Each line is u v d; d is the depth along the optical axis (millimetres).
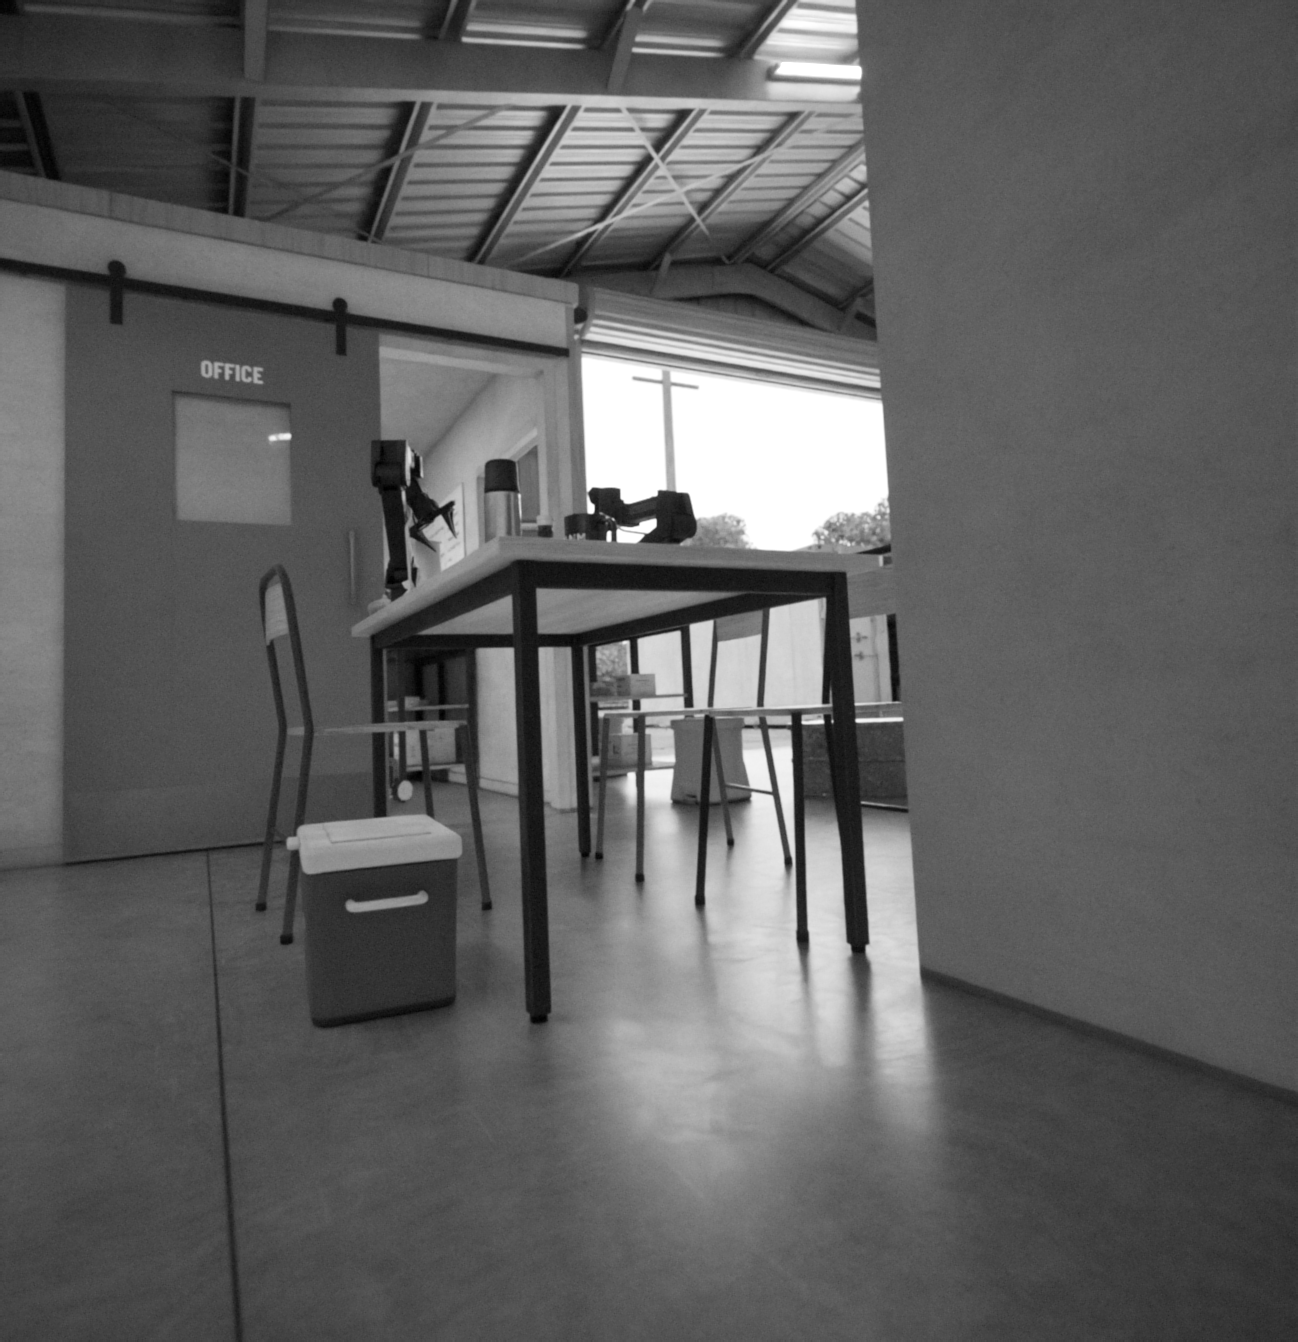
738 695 13950
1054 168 1211
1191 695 1049
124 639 3143
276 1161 932
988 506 1316
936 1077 1064
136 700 3143
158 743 3163
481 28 4281
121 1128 1024
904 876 2232
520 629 1341
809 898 2036
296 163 4946
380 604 2383
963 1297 677
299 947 1800
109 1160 950
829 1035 1210
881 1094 1026
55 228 3198
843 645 1630
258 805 3295
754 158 6281
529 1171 889
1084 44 1169
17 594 3049
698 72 4854
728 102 4967
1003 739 1294
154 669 3178
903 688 1477
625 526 2319
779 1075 1089
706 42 4900
